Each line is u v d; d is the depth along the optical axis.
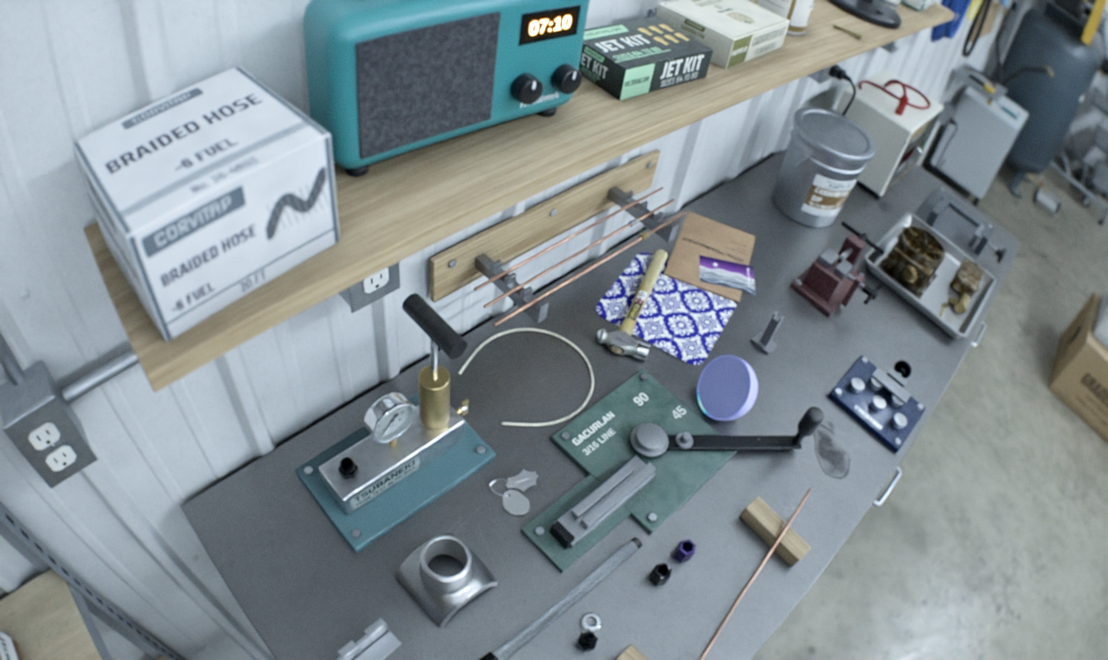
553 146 0.640
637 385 1.046
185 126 0.439
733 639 0.793
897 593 1.785
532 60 0.591
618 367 1.079
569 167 0.627
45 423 0.507
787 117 1.548
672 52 0.736
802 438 0.979
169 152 0.417
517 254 1.036
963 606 1.752
